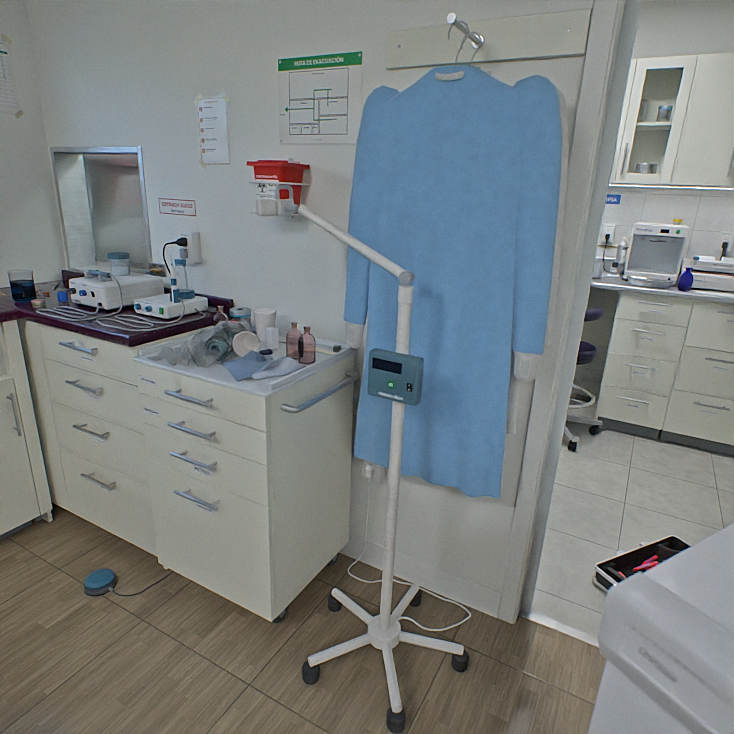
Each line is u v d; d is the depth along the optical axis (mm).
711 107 2742
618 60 1224
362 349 1723
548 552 2072
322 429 1599
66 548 1977
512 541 1630
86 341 1716
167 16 1743
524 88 1122
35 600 1729
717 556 738
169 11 1733
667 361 2905
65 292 1944
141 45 1831
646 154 3180
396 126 1276
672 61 2769
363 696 1450
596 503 2421
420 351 1414
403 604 1670
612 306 3491
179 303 1791
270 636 1630
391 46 1394
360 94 1482
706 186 2859
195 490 1564
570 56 1215
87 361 1744
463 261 1281
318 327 1787
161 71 1818
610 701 730
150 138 1929
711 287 2833
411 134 1260
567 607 1797
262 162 1545
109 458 1842
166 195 1968
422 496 1767
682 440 3034
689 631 608
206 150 1815
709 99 2737
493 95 1148
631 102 2906
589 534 2194
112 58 1914
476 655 1594
